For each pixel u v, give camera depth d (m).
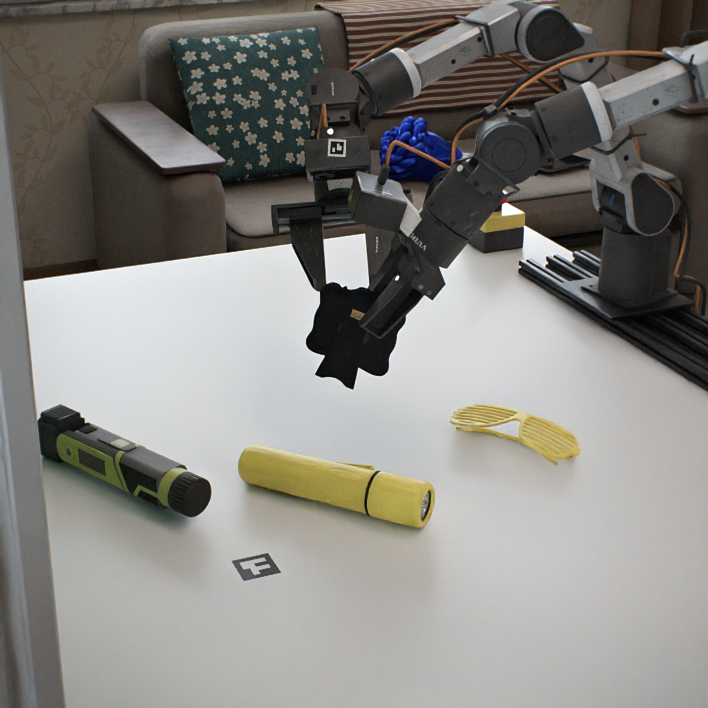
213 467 1.367
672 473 1.359
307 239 1.398
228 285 1.843
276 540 1.239
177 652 1.083
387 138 3.500
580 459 1.385
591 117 1.243
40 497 0.600
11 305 0.561
